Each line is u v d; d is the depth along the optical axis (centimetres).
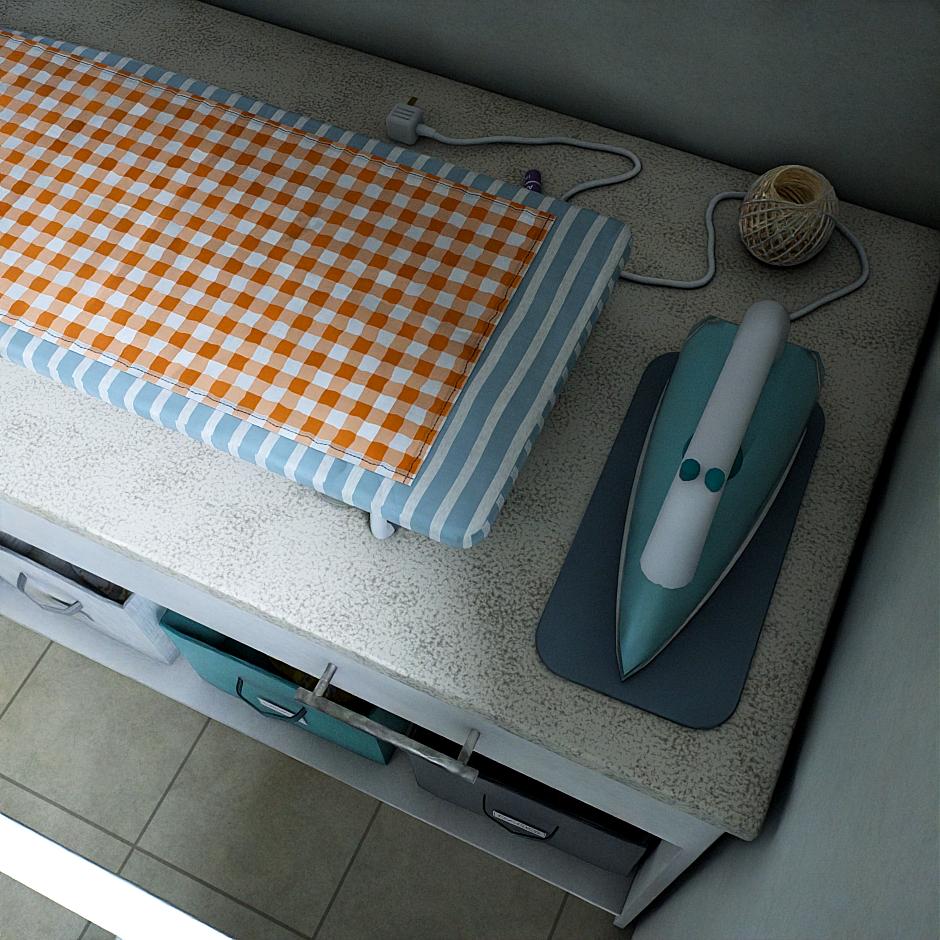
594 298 76.9
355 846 155.9
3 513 92.7
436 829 156.8
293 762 162.1
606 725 73.1
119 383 74.3
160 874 154.7
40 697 168.0
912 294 90.1
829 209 86.6
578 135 100.1
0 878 155.0
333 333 75.8
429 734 142.0
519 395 72.9
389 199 81.8
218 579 79.1
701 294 90.7
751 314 71.9
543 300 76.8
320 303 77.1
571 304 76.6
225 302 77.4
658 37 91.5
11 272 79.2
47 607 147.6
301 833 157.0
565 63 98.3
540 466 83.0
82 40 108.3
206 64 106.1
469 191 82.0
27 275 79.1
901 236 93.2
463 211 81.0
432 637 76.5
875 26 82.0
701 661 74.5
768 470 75.3
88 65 90.0
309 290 77.7
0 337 76.4
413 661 75.6
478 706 74.0
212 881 154.1
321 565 79.4
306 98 103.4
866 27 82.4
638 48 93.3
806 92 89.5
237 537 80.7
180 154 84.7
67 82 89.0
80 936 151.0
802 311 88.8
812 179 87.8
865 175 93.9
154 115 86.9
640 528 74.3
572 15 93.5
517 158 98.8
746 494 73.6
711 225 93.6
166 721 165.7
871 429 83.8
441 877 153.6
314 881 153.7
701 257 92.6
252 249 79.7
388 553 79.7
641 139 99.6
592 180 97.3
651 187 96.7
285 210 81.5
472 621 77.0
